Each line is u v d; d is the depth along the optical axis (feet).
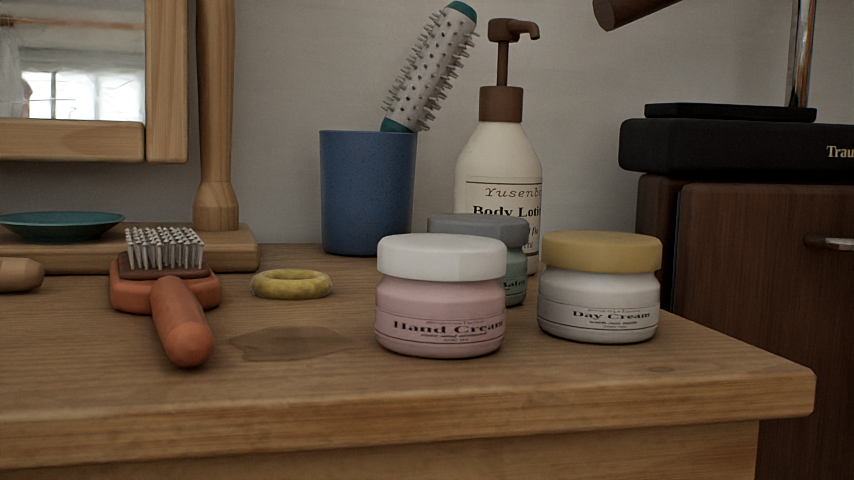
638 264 1.441
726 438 1.383
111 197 2.527
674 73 2.954
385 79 2.694
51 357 1.273
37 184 2.470
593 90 2.883
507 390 1.205
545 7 2.800
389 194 2.346
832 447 2.501
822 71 3.108
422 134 2.749
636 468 1.346
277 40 2.592
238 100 2.586
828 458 2.503
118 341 1.378
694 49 2.961
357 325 1.543
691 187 2.291
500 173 2.046
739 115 2.491
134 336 1.414
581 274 1.455
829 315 2.437
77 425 1.052
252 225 2.646
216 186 2.257
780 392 1.320
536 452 1.296
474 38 2.752
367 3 2.648
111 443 1.066
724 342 1.502
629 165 2.616
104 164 2.510
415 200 2.772
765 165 2.453
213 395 1.119
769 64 3.046
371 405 1.148
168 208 2.574
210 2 2.190
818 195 2.373
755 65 3.032
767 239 2.349
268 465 1.190
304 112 2.642
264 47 2.585
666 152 2.401
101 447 1.063
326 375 1.225
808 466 2.488
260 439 1.115
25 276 1.704
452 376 1.240
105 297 1.719
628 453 1.339
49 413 1.048
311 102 2.643
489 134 2.085
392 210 2.359
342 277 2.036
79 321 1.507
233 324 1.521
